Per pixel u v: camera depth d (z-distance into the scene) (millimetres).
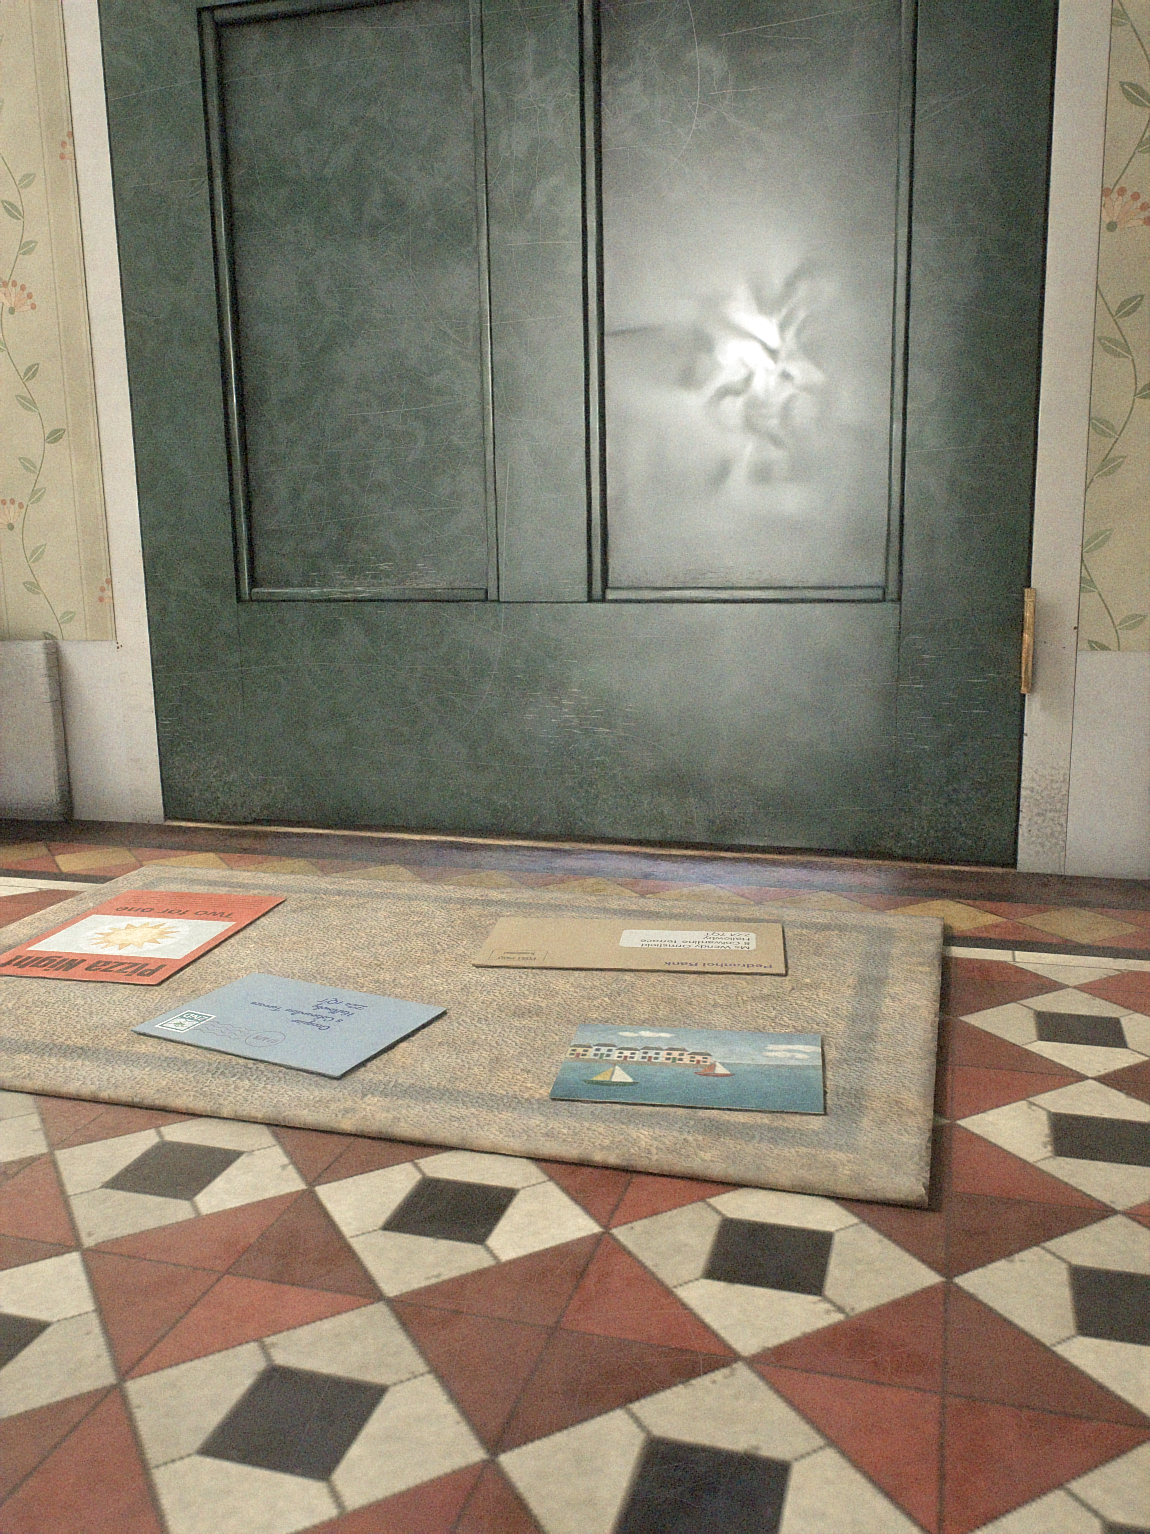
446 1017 827
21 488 1376
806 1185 614
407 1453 450
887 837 1183
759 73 1107
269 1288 549
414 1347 508
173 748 1384
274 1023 815
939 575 1127
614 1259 565
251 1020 821
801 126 1106
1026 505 1096
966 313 1082
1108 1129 675
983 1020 822
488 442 1225
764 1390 479
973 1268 554
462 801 1299
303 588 1313
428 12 1178
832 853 1212
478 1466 443
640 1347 505
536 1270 558
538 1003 848
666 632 1207
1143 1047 777
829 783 1189
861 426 1138
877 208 1101
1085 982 885
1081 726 1117
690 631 1200
